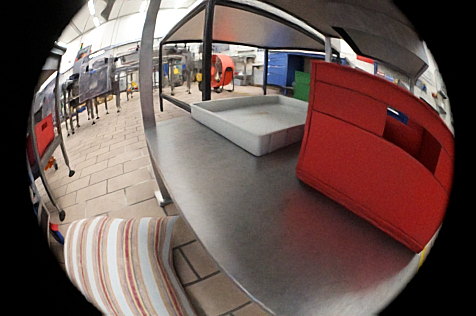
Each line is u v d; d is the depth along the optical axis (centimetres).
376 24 20.0
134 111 183.5
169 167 25.3
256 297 8.6
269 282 10.1
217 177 23.7
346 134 15.0
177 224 45.6
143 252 22.0
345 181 16.3
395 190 10.2
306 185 22.3
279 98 69.0
